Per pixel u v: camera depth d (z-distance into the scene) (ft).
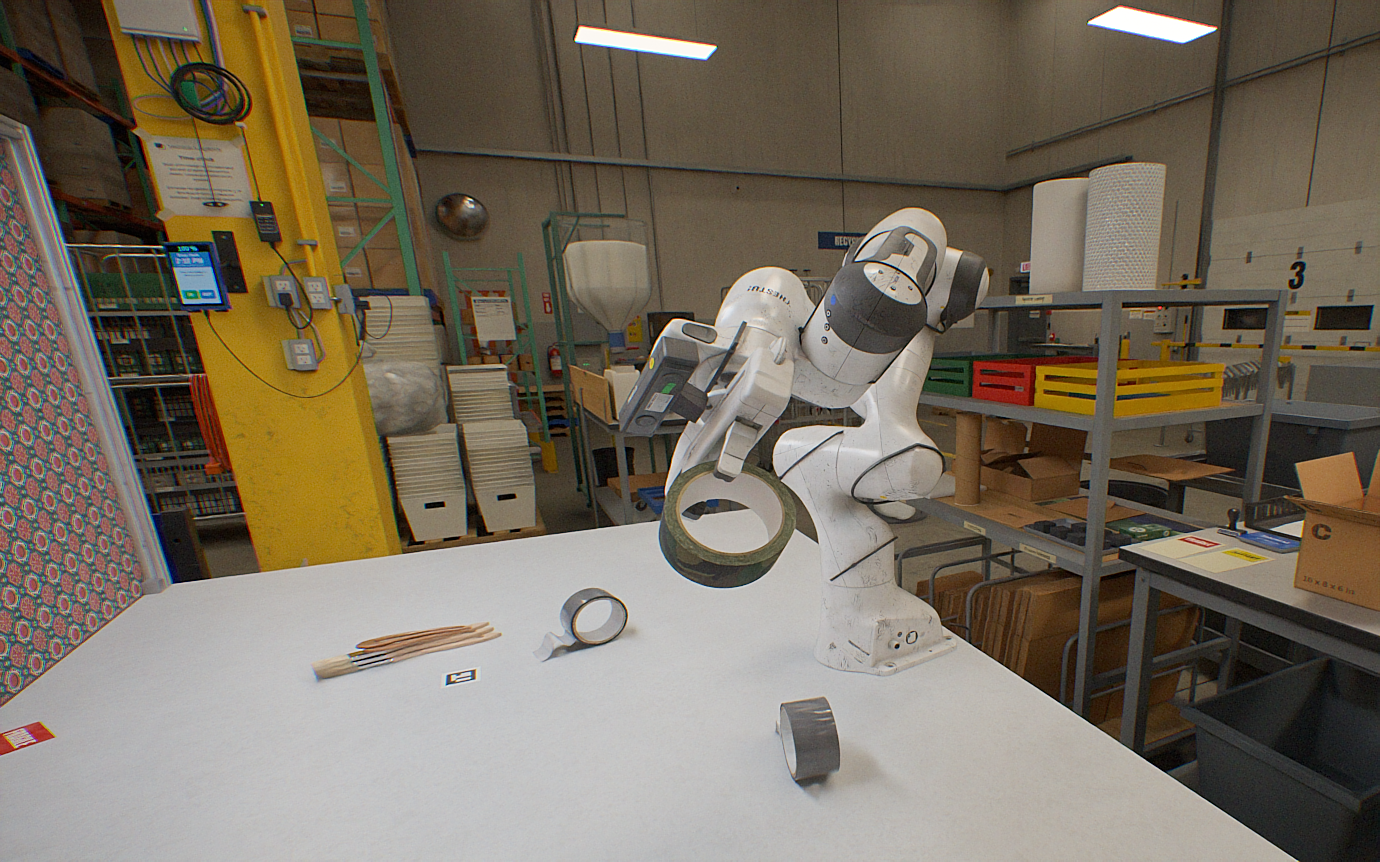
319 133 17.582
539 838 2.433
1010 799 2.572
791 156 35.176
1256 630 8.596
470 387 15.256
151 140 6.959
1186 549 5.323
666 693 3.365
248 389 7.737
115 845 2.446
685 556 1.847
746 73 33.369
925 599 9.434
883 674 3.474
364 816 2.563
